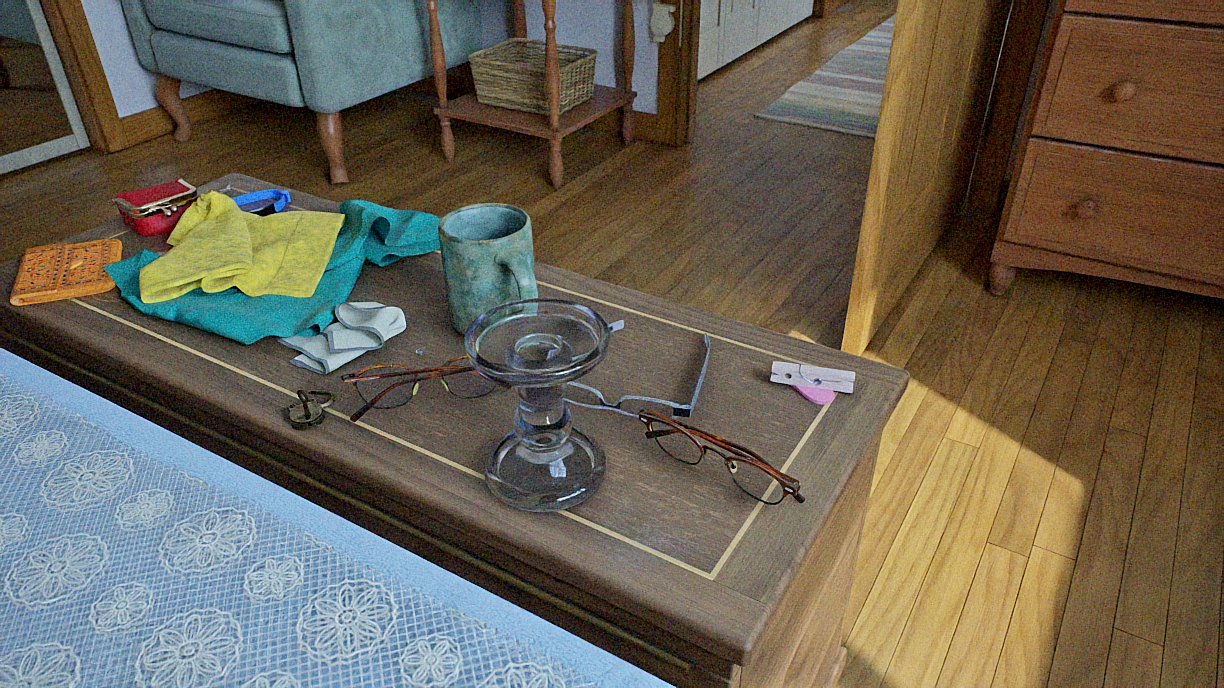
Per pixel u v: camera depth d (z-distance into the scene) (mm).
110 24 2515
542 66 2564
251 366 843
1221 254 1605
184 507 451
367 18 2268
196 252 962
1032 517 1344
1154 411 1559
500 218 885
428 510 697
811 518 670
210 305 901
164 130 2721
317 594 397
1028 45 2017
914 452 1470
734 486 699
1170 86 1526
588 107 2454
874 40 3563
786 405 786
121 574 415
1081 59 1574
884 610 1200
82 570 412
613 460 726
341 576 406
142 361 851
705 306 1865
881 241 1563
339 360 835
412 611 397
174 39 2425
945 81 1642
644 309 926
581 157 2567
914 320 1813
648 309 926
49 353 940
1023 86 2061
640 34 2525
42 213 2262
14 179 2443
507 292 844
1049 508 1360
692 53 2511
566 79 2352
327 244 1009
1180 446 1481
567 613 670
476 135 2720
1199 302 1863
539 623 407
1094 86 1583
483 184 2408
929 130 1645
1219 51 1470
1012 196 1766
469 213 878
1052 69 1606
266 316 887
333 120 2304
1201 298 1877
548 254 2066
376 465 724
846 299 1885
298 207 1141
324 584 409
